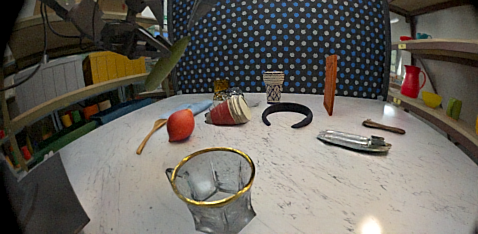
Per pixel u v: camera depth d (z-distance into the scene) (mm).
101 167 211
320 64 699
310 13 605
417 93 493
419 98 546
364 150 234
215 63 851
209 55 840
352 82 679
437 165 127
